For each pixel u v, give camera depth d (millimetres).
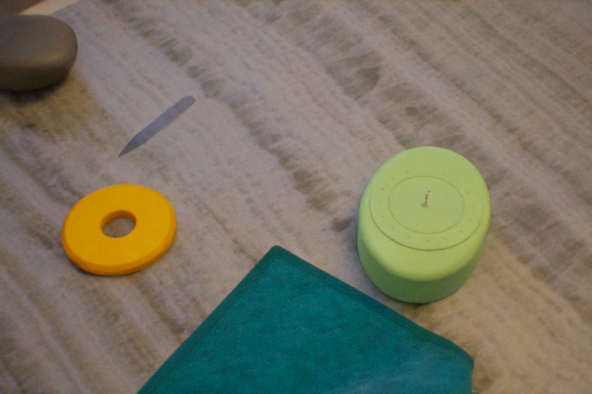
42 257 474
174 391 422
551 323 444
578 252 469
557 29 576
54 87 552
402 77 552
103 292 459
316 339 437
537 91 542
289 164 510
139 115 536
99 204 486
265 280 459
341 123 529
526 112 532
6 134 528
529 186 497
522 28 577
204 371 428
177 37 579
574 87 544
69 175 508
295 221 485
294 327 441
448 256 438
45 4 601
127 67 562
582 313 447
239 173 507
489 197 463
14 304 456
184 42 576
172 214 482
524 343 437
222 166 510
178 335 443
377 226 449
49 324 448
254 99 543
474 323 444
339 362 429
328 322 443
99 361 435
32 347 441
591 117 528
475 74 552
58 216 490
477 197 459
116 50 572
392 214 453
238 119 533
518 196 493
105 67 562
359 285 459
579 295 453
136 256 464
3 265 471
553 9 588
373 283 459
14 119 536
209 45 573
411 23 583
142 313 451
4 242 480
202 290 459
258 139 523
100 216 480
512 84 546
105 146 521
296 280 458
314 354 432
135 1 601
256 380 424
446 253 439
